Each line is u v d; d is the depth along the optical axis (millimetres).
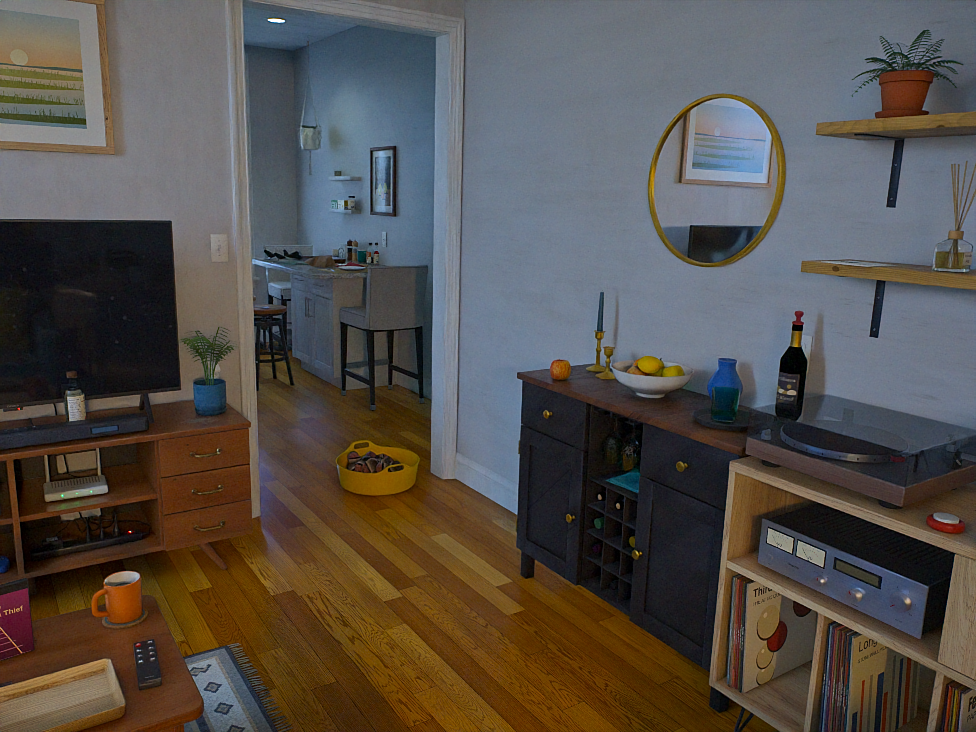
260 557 3167
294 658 2485
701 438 2185
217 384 3089
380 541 3345
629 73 2825
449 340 3962
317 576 3023
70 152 2886
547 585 3004
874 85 2083
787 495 2200
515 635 2652
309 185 7356
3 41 2716
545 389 2789
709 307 2617
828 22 2175
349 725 2178
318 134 6798
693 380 2706
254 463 3511
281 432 4834
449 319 3939
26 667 1671
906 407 2091
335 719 2201
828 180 2218
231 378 3392
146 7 2948
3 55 2723
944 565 1803
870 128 1879
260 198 7478
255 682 2352
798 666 2258
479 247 3752
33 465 2941
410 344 5946
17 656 1709
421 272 5379
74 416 2707
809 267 2049
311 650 2531
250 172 7357
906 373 2083
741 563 2082
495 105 3535
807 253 2295
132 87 2972
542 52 3224
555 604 2864
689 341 2704
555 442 2769
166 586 2914
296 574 3034
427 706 2269
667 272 2760
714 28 2497
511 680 2403
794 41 2267
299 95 7358
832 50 2173
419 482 4052
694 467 2235
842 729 1876
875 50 2072
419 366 5559
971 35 1876
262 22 6198
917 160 2008
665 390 2516
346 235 6752
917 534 1655
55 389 2784
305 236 7563
